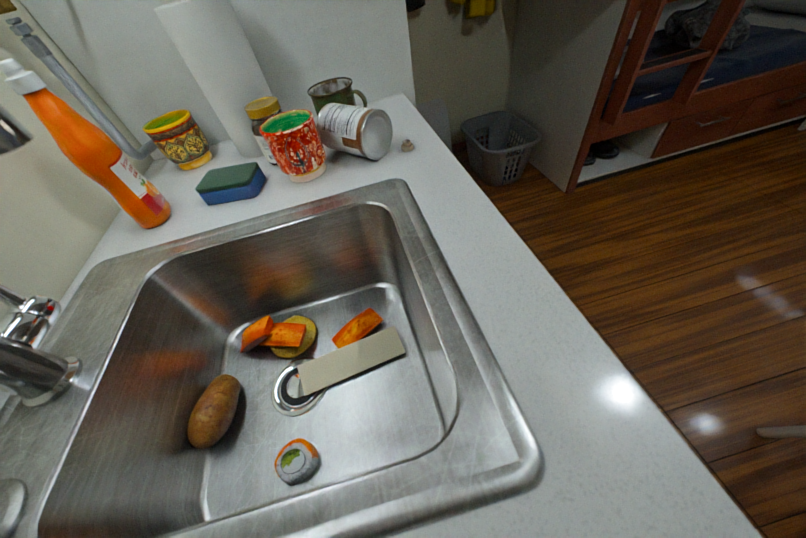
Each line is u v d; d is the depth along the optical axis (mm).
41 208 413
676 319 1155
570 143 1576
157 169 636
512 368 244
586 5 1256
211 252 431
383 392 419
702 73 1276
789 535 756
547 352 247
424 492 198
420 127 556
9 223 372
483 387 236
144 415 339
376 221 448
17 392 278
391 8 580
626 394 218
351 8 566
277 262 469
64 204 446
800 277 1180
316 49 599
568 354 244
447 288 302
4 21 438
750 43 1555
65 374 303
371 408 408
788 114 1675
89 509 263
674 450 193
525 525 182
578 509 183
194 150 581
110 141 421
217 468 391
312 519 199
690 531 169
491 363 245
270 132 474
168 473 343
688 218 1463
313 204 443
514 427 213
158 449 341
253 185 481
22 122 422
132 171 446
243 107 524
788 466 838
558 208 1660
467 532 184
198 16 430
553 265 1416
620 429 205
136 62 551
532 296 284
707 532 168
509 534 180
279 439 402
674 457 191
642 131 1678
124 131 613
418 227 370
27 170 410
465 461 206
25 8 477
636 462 192
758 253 1278
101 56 534
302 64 611
